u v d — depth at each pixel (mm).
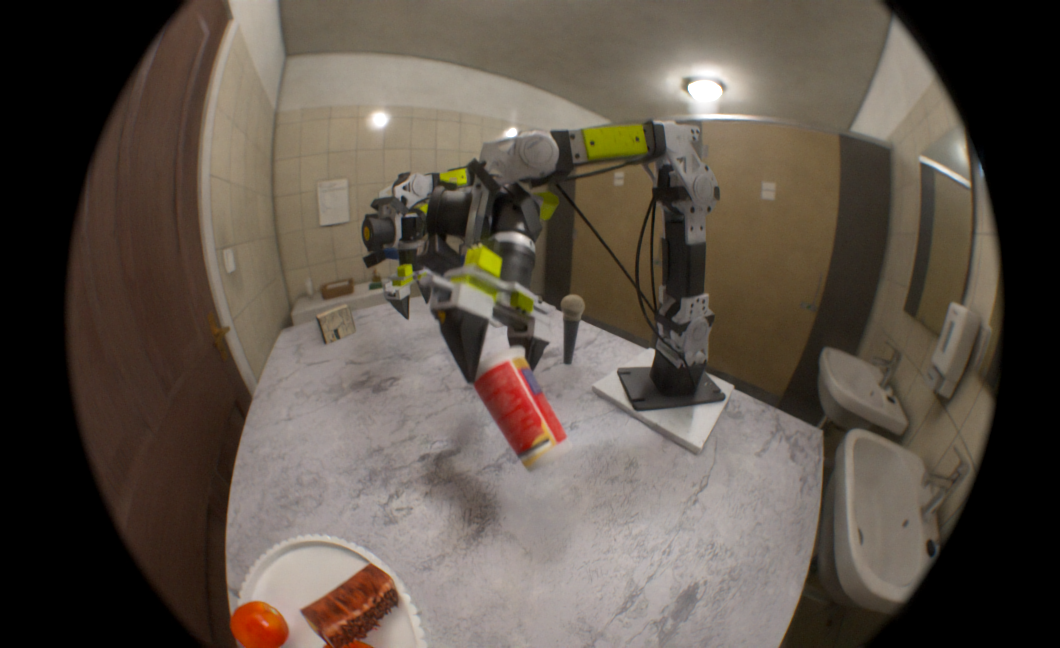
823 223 819
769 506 209
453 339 220
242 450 235
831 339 893
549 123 2176
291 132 930
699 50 925
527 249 280
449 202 268
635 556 200
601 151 260
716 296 1486
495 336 710
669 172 302
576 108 2304
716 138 1167
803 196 873
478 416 426
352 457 306
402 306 496
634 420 416
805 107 932
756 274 1239
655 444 361
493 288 257
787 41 440
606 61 1361
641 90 1747
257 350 668
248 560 92
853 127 677
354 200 1406
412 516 241
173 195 166
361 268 1593
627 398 451
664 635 104
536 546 222
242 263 617
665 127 250
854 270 717
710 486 271
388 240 454
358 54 948
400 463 315
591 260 2256
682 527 224
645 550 205
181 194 195
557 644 113
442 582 170
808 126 678
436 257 267
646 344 2012
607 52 1233
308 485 236
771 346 1231
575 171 2117
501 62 1455
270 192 957
